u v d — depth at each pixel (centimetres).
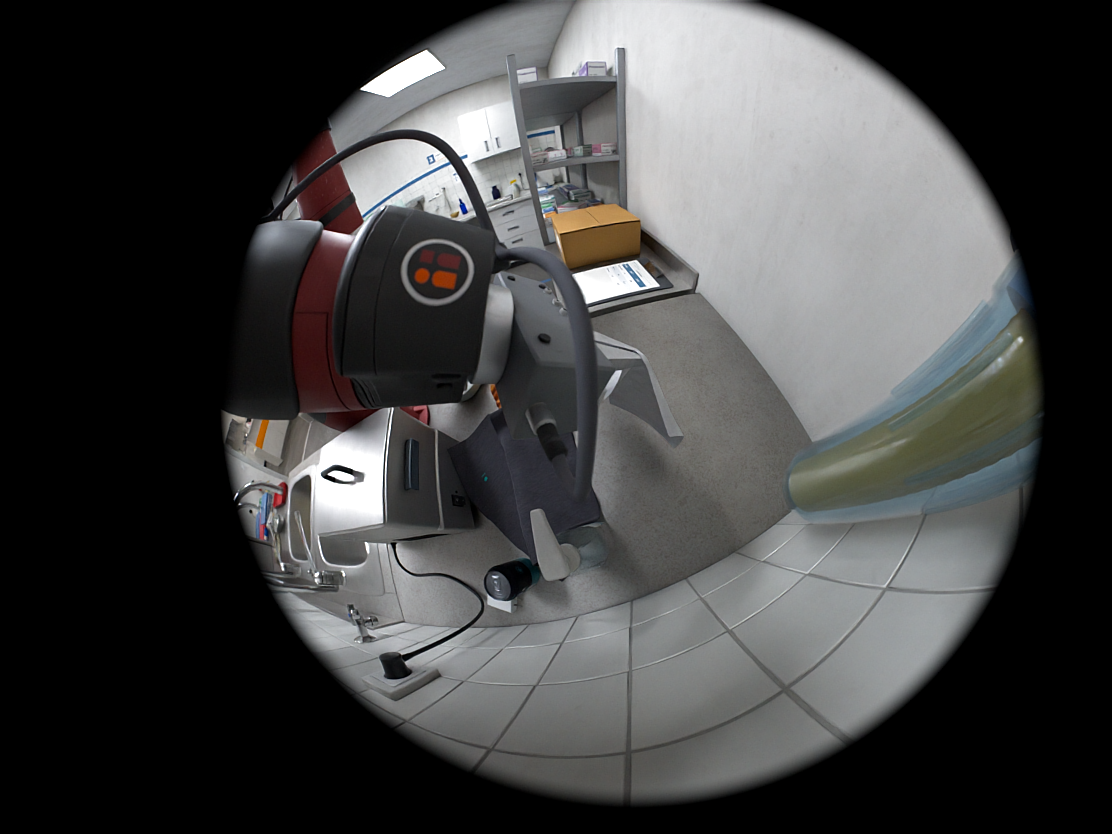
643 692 7.5
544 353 8.5
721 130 26.1
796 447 41.2
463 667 9.4
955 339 9.0
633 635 17.0
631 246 74.9
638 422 44.7
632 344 54.8
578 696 7.5
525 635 20.1
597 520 33.1
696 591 23.7
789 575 16.0
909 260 12.1
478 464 39.0
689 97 24.2
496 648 15.6
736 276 48.7
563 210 99.0
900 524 9.5
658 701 6.3
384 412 21.3
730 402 46.8
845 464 12.2
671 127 36.2
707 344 55.1
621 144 58.6
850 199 15.6
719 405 46.5
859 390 27.7
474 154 118.4
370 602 16.2
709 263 56.0
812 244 26.4
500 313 9.3
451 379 6.4
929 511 7.0
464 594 25.5
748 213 35.5
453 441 36.4
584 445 6.2
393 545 24.3
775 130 17.5
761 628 10.6
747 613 13.7
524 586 23.7
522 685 8.5
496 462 39.5
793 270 32.9
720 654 9.7
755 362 52.5
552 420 9.1
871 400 25.6
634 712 5.5
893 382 20.7
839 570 11.3
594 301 63.0
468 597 25.4
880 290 18.6
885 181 8.9
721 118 23.6
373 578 20.5
